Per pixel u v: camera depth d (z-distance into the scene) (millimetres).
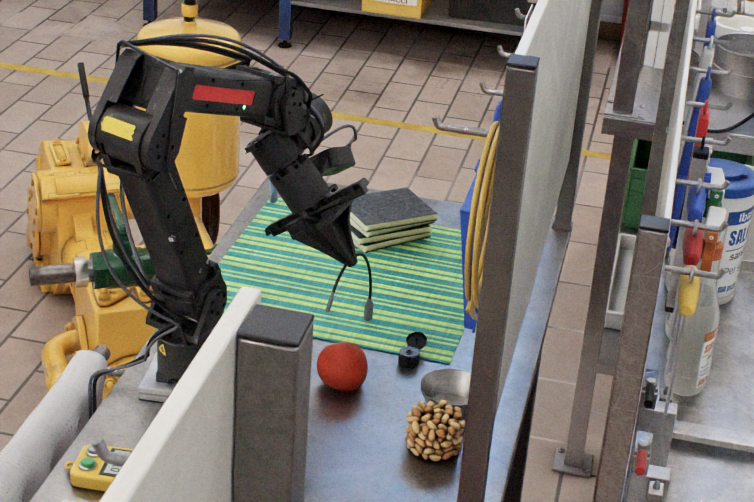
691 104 1722
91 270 2879
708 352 1964
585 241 4311
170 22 2932
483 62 5596
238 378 706
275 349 694
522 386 1905
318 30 5793
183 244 1719
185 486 655
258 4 6026
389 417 1822
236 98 1724
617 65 3154
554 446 3374
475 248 1349
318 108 1892
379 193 2271
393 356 1950
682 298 1328
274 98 1789
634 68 2857
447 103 5200
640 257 1253
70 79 5164
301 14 5951
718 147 2873
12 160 4542
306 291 2085
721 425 1928
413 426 1733
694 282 1351
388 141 4867
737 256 2183
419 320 2034
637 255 1252
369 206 2227
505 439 1797
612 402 1320
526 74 1223
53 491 1648
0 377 3473
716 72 1822
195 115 2898
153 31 2899
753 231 2840
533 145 1520
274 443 718
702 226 1430
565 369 3673
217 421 691
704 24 3443
